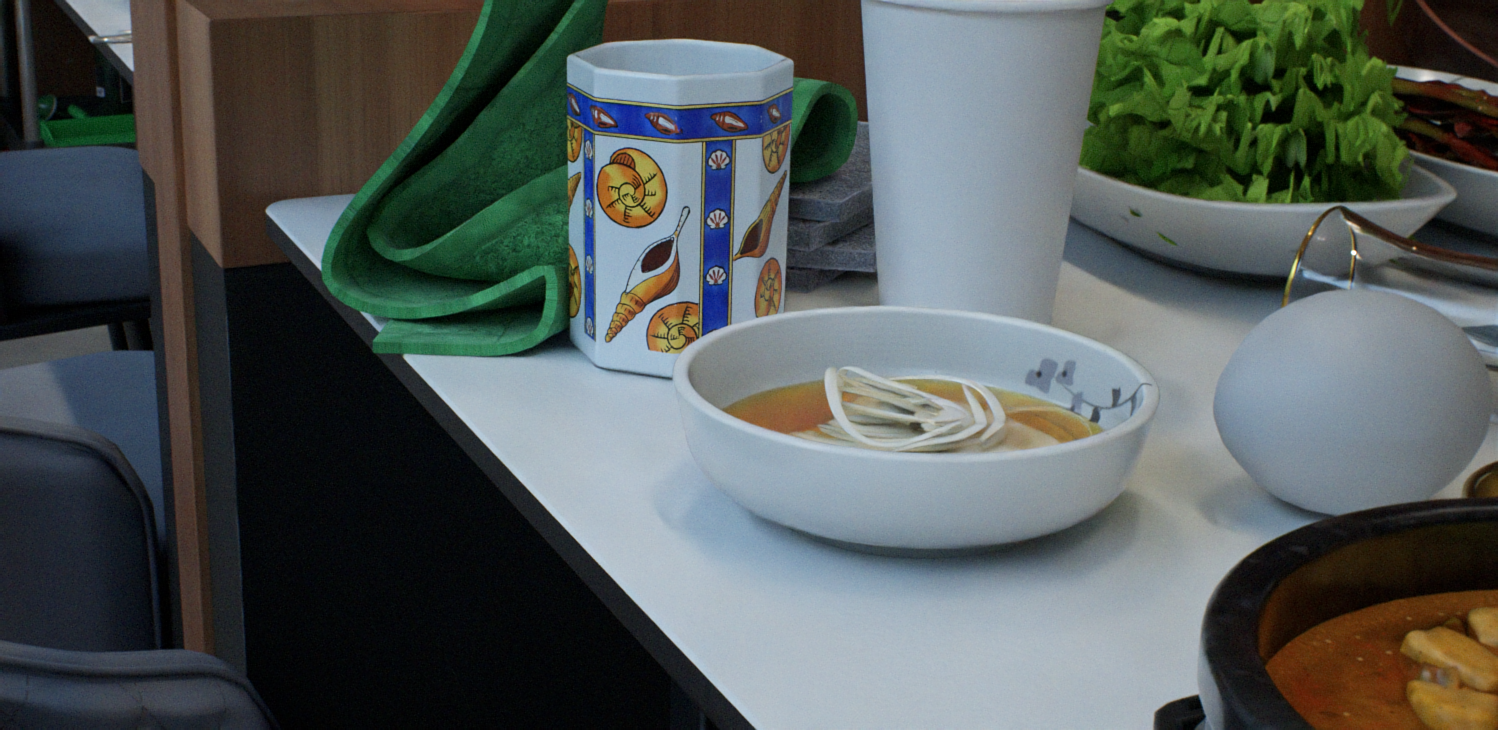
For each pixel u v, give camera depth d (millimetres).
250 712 911
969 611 528
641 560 555
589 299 704
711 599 532
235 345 942
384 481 991
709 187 679
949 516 531
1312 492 573
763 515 555
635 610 533
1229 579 361
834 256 801
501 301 730
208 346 987
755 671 493
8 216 1978
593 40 751
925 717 473
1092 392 616
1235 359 583
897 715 474
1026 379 636
